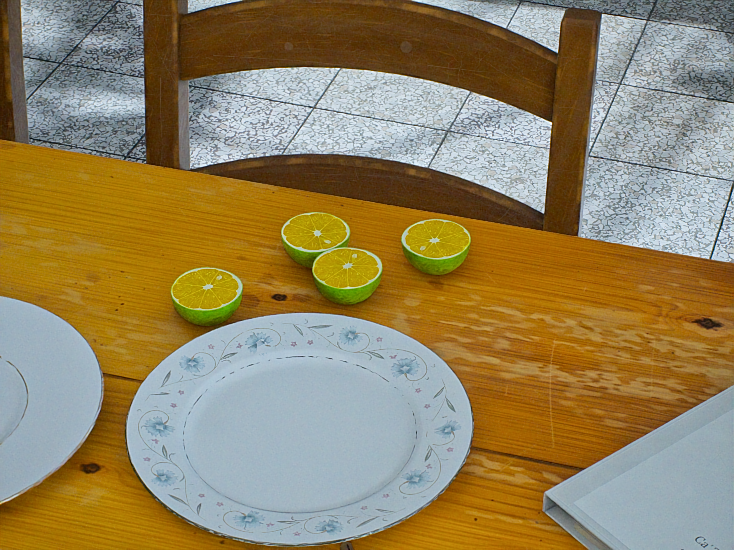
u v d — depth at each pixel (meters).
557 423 1.377
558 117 1.668
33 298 1.506
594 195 2.999
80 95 3.266
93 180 1.647
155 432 1.347
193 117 3.203
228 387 1.404
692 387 1.409
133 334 1.467
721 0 3.535
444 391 1.380
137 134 3.159
